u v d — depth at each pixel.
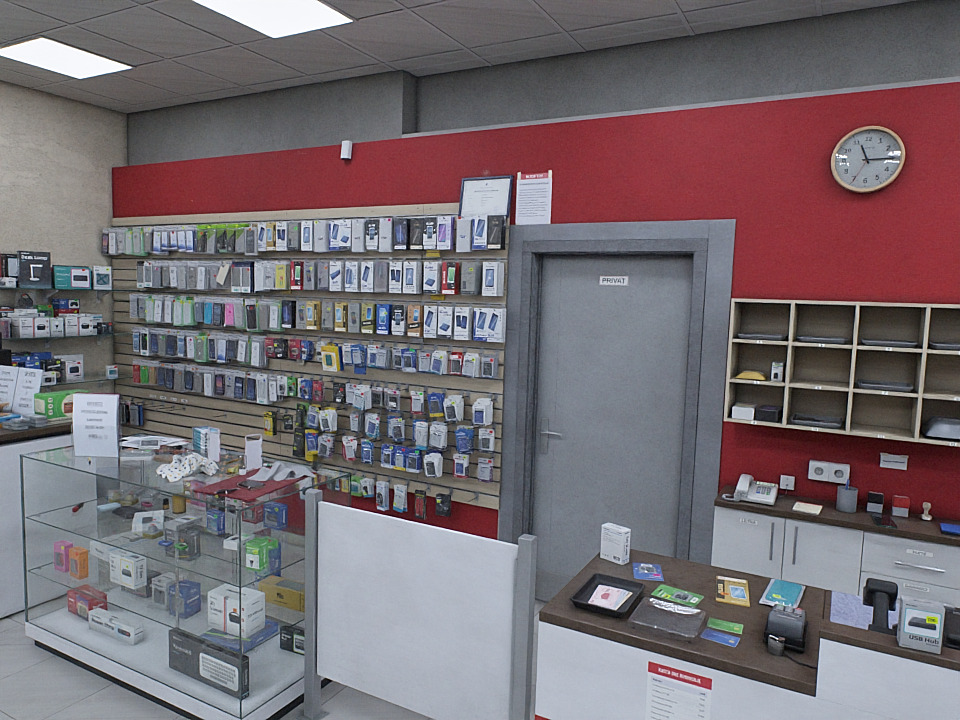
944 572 2.693
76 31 3.811
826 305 3.107
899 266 2.967
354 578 2.719
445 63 4.149
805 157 3.114
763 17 3.349
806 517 2.941
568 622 1.819
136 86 4.834
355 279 4.273
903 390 2.794
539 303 3.878
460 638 2.494
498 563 2.395
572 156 3.647
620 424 3.725
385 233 4.128
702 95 3.592
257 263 4.675
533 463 3.969
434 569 2.529
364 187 4.322
